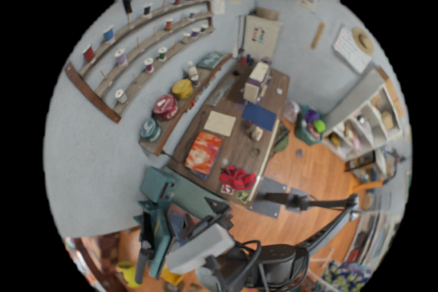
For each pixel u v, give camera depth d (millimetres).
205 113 851
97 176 240
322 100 1276
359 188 1156
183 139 794
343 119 951
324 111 1410
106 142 262
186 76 542
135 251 1088
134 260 1019
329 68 790
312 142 1475
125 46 150
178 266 87
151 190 429
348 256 813
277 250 145
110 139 278
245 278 115
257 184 716
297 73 1178
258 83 638
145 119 430
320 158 1552
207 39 489
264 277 107
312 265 1032
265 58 776
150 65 263
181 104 485
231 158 760
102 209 267
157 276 218
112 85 198
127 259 991
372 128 768
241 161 755
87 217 163
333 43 461
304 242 161
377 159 640
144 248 185
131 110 333
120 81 221
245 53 1033
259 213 1342
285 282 97
